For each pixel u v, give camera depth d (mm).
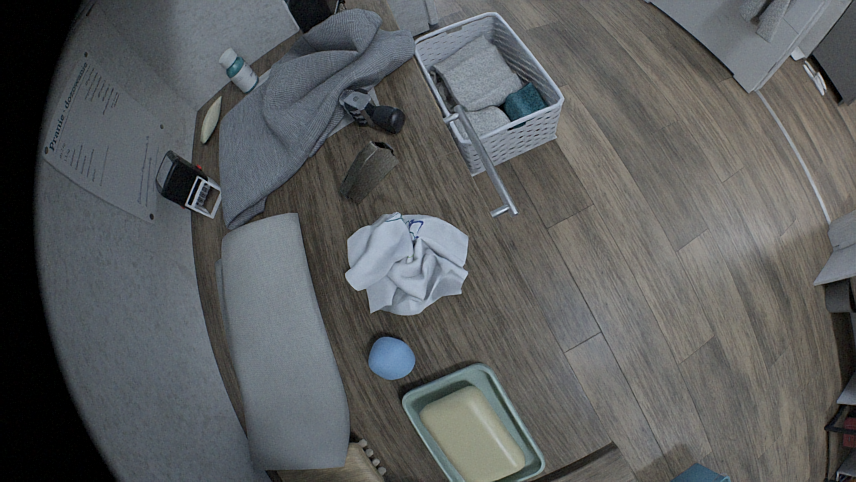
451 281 241
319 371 222
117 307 96
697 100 1339
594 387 1000
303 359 223
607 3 1532
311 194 270
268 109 267
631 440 928
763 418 894
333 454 170
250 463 170
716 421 921
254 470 167
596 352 1037
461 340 236
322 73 284
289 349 223
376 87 303
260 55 331
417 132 286
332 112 263
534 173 1225
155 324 145
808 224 1155
